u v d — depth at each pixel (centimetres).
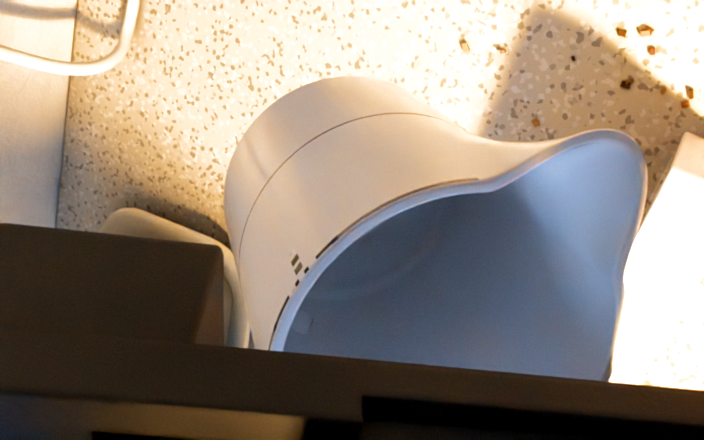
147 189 42.5
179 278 5.3
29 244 5.4
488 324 18.7
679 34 28.3
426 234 22.5
